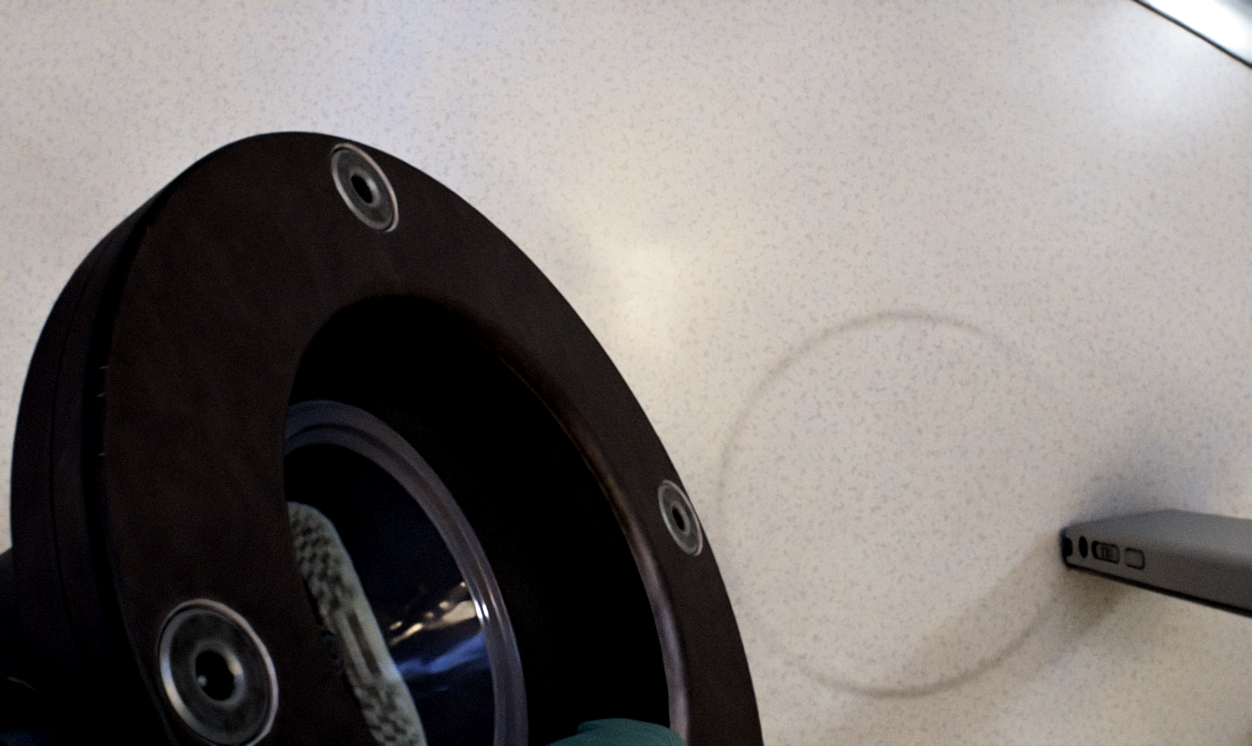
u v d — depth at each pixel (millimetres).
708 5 198
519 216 195
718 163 196
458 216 134
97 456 72
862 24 199
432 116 196
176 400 81
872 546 193
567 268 195
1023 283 196
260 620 78
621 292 194
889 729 191
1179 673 193
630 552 140
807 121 197
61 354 80
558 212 195
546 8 197
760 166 196
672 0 198
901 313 196
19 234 192
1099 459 195
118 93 194
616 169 196
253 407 88
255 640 77
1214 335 197
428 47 196
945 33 199
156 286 84
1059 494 194
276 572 82
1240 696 193
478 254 135
